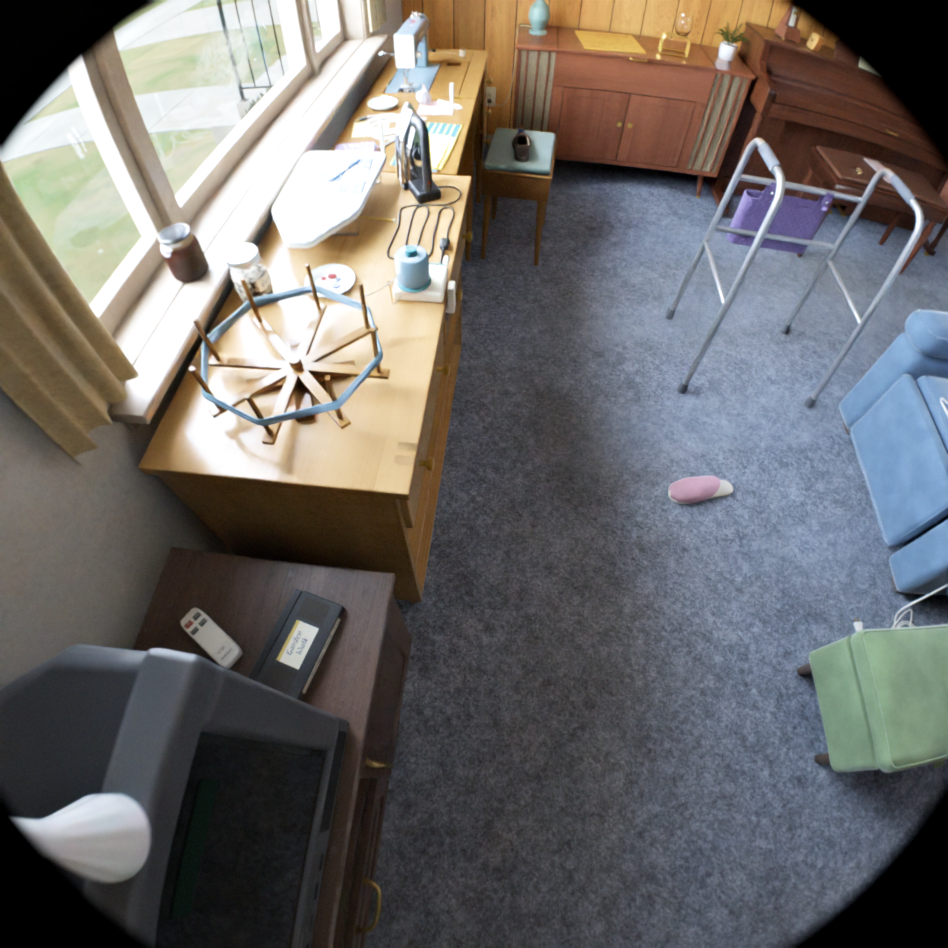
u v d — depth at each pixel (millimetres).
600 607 1550
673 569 1617
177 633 908
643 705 1399
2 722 342
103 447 876
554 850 1209
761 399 2002
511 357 2105
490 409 1958
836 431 1923
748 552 1648
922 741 997
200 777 366
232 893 418
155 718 329
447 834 1228
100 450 869
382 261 1195
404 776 1301
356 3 1833
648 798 1271
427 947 1088
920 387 1493
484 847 1213
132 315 1007
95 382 796
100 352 800
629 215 2691
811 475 1811
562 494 1760
